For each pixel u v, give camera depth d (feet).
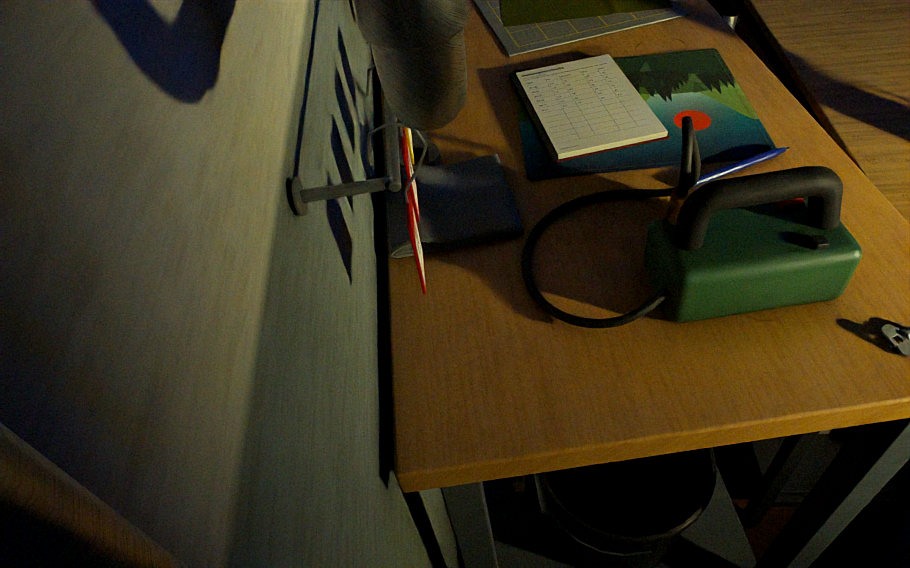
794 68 3.128
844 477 2.303
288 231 1.164
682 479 3.505
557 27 3.280
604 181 2.409
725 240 1.815
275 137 1.171
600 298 2.018
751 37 8.540
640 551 3.064
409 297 2.118
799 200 1.863
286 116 1.281
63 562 0.253
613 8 3.331
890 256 1.996
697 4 3.292
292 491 0.957
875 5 3.448
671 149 2.483
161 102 0.707
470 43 3.292
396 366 1.930
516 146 2.629
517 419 1.757
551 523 3.824
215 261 0.796
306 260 1.266
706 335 1.874
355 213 1.967
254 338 0.896
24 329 0.438
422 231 2.240
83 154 0.541
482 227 2.254
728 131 2.519
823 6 3.507
